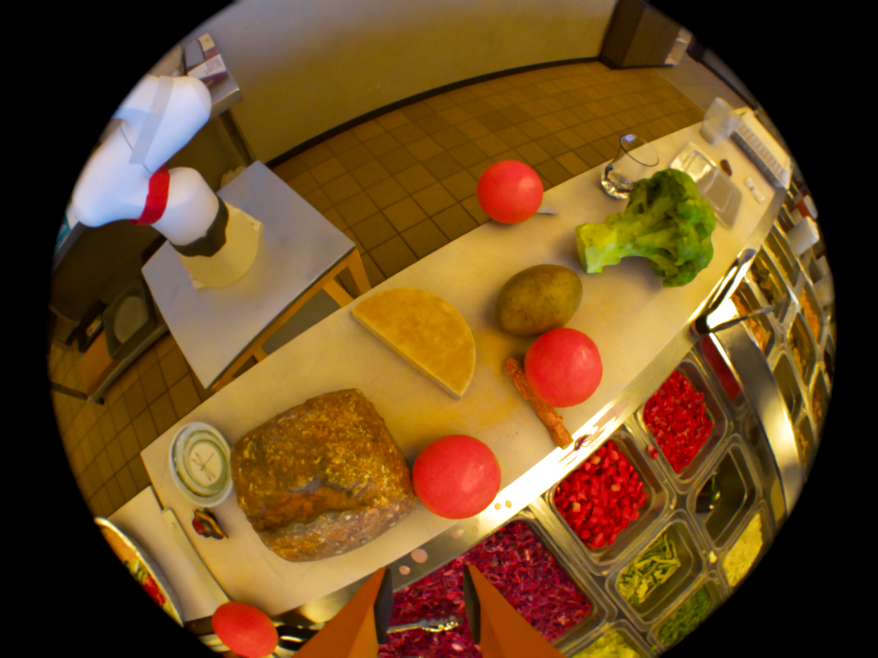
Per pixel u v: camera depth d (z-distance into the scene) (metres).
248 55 0.916
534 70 1.954
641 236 0.330
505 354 0.365
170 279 0.582
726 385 0.402
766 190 0.502
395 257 1.432
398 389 0.350
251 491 0.241
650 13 1.335
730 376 0.387
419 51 1.407
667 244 0.315
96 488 1.009
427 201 1.523
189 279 0.583
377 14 1.066
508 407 0.348
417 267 0.391
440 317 0.344
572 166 1.641
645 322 0.382
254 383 0.345
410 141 1.645
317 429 0.264
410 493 0.279
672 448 0.413
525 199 0.355
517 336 0.371
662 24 1.491
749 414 0.371
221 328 0.556
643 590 0.381
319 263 0.599
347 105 1.511
